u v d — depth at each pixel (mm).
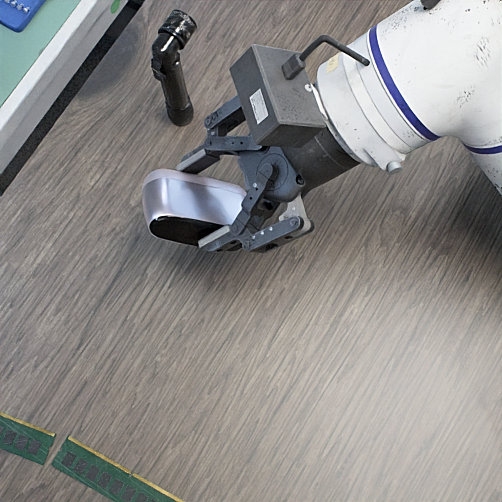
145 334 826
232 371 812
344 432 791
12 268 851
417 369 807
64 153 889
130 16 1564
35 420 803
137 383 811
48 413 805
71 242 858
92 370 816
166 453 790
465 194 860
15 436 797
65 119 901
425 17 589
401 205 858
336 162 660
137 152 886
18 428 799
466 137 636
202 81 910
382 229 851
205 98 903
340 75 627
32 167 885
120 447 793
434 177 867
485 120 607
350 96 620
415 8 599
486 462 778
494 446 782
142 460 789
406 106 604
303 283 836
